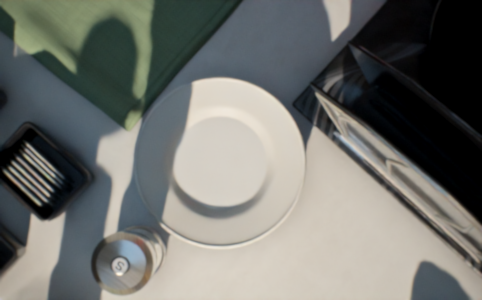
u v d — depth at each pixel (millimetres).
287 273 902
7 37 914
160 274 902
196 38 909
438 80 871
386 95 794
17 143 881
